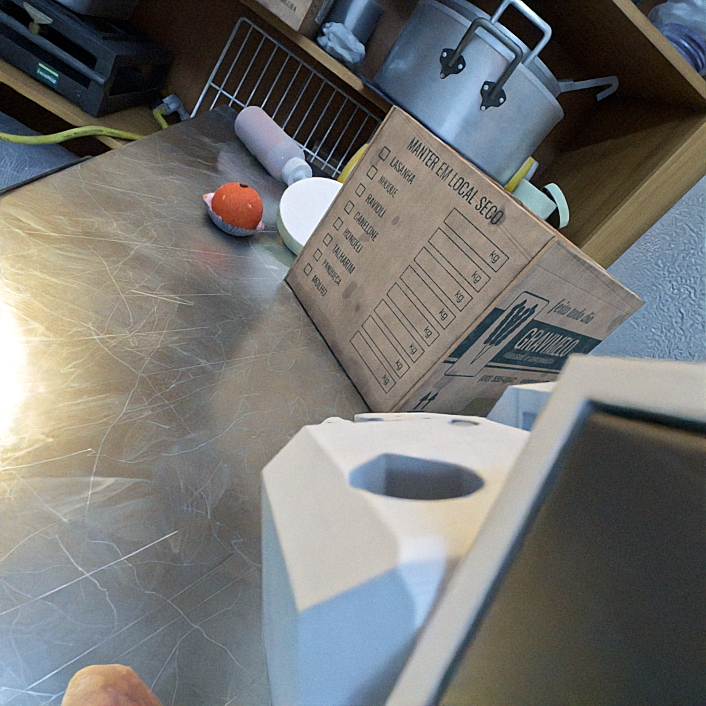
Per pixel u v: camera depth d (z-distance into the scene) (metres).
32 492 0.183
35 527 0.175
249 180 0.619
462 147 0.950
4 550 0.164
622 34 0.939
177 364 0.284
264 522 0.059
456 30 0.877
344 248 0.404
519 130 0.952
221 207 0.440
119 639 0.165
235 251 0.441
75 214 0.336
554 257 0.294
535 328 0.369
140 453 0.224
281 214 0.511
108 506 0.197
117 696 0.121
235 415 0.280
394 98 0.964
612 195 1.101
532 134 0.978
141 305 0.304
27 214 0.305
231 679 0.176
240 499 0.238
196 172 0.530
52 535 0.177
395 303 0.362
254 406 0.296
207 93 1.326
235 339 0.337
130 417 0.236
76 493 0.193
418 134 0.356
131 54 1.005
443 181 0.338
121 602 0.174
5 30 1.032
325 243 0.421
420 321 0.345
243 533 0.225
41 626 0.155
